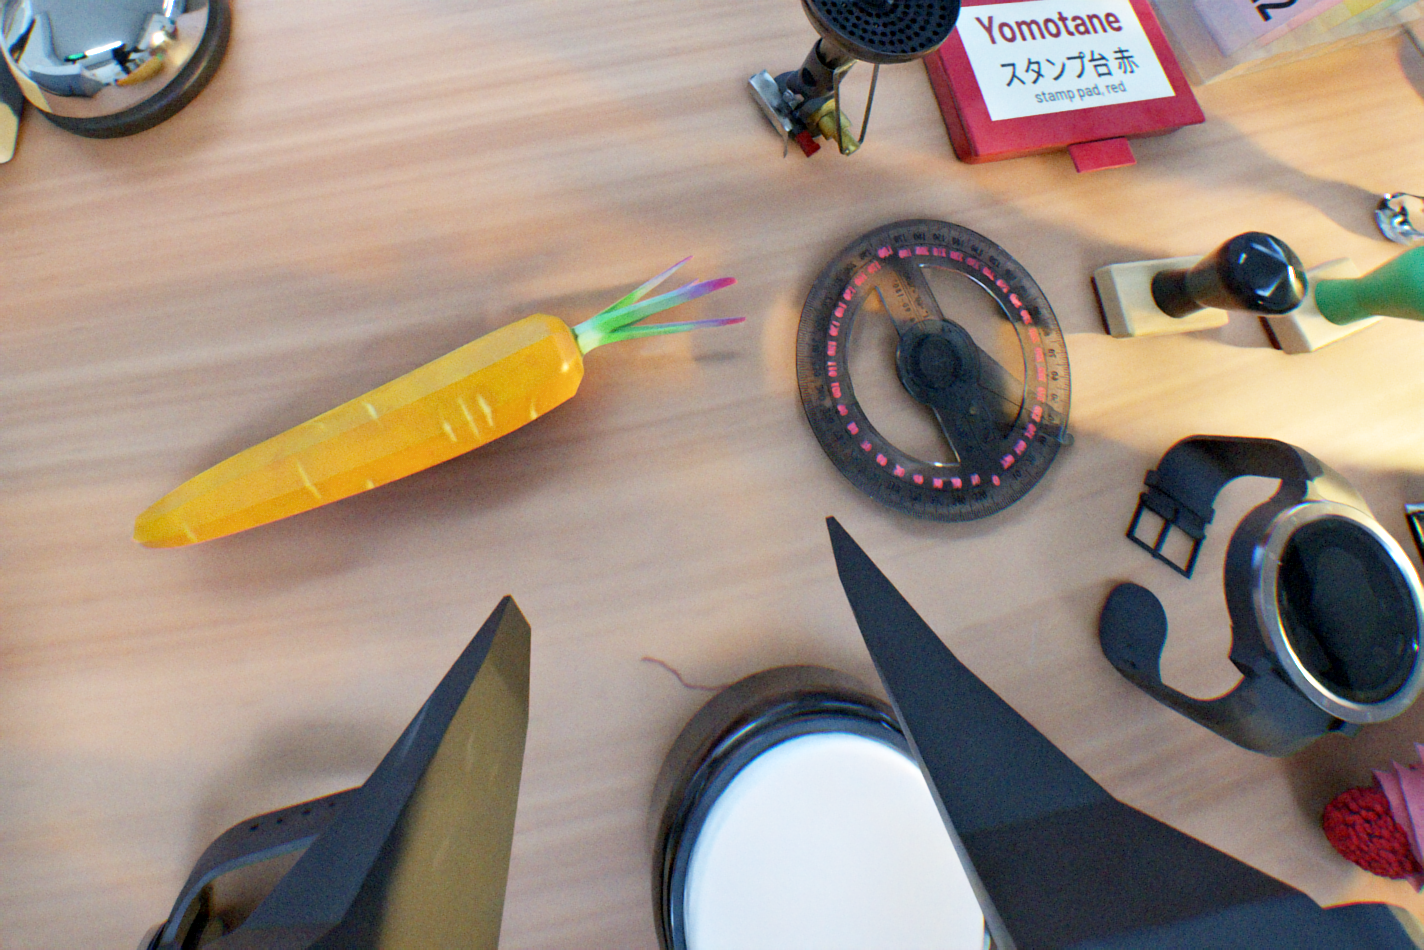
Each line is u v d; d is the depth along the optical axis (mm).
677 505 205
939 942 134
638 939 156
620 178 250
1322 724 137
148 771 164
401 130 254
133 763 165
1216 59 289
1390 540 147
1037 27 268
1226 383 227
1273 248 187
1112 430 219
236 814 162
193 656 178
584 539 199
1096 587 197
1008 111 251
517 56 269
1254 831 169
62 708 169
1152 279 227
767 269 239
